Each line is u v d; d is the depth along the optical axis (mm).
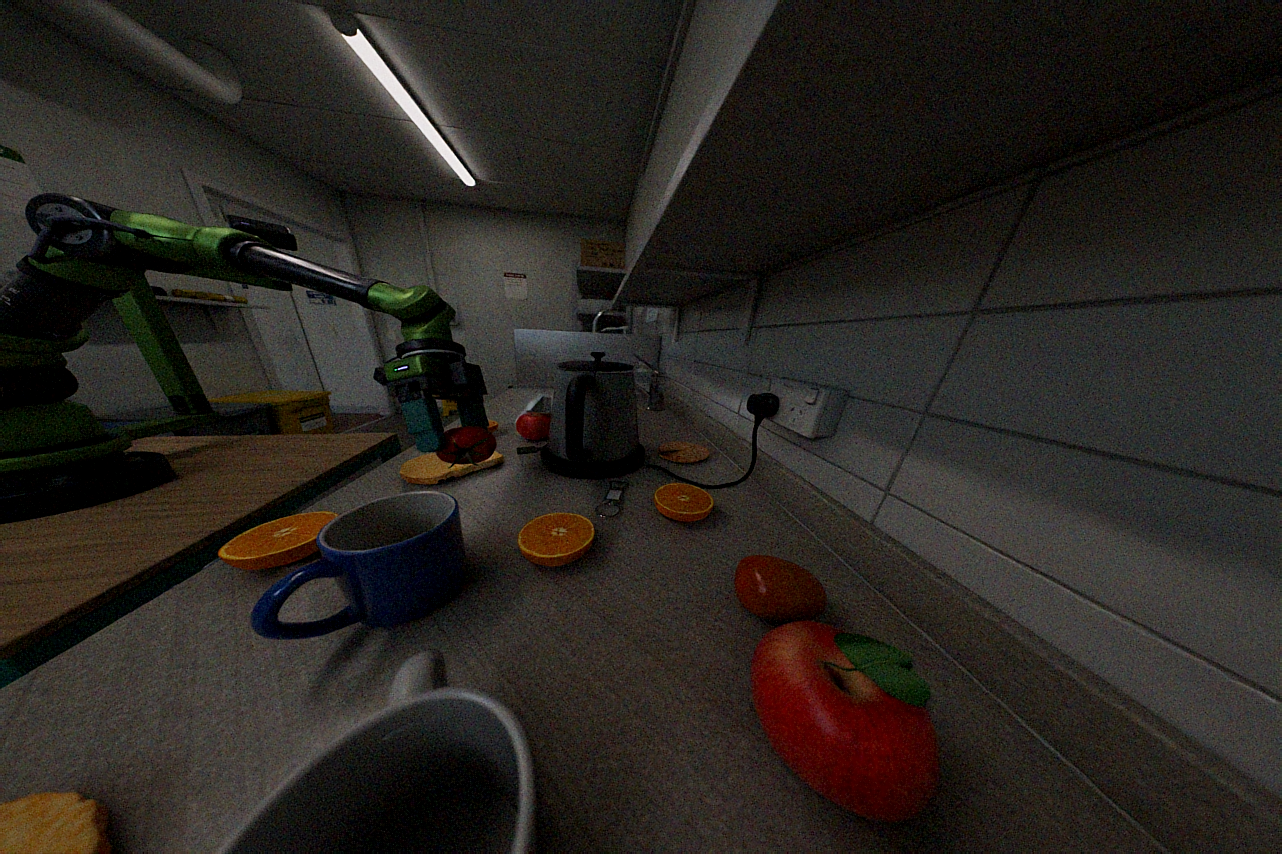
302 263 330
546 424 585
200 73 1187
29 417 376
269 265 325
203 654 190
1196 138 137
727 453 562
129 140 1373
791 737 133
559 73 1287
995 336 204
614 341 1198
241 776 140
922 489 247
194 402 578
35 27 1139
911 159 182
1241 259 127
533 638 210
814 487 355
